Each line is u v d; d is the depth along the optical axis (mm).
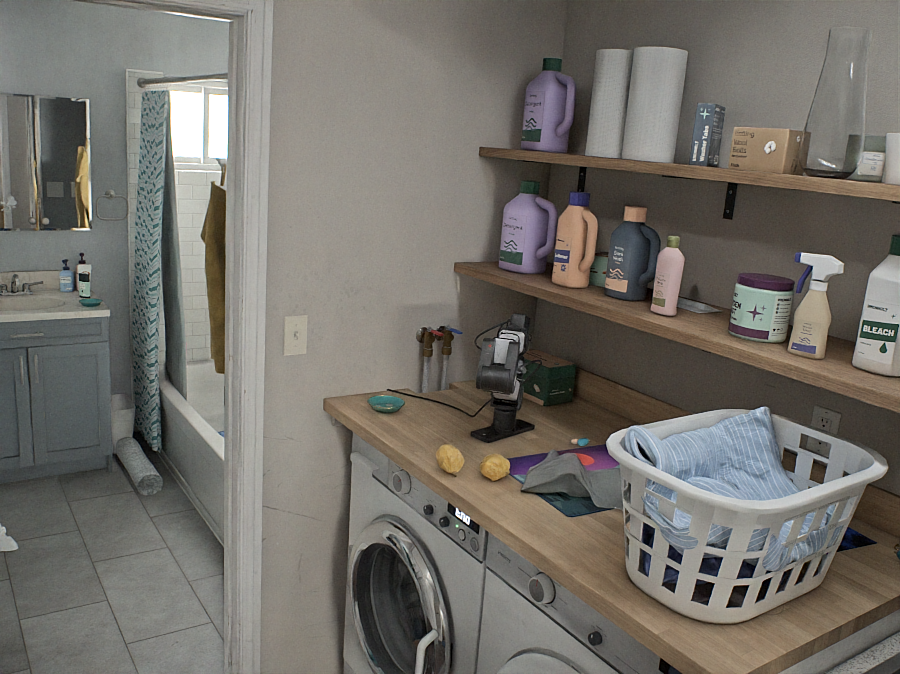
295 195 2177
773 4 1922
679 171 1830
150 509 3711
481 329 2649
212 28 4304
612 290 2111
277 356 2265
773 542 1311
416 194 2386
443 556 2027
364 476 2365
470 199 2498
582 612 1590
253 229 2123
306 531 2463
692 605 1362
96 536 3430
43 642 2706
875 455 1497
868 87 1745
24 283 3998
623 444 1498
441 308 2539
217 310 3034
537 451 2097
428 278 2484
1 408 3687
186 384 4194
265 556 2403
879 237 1752
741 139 1805
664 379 2304
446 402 2430
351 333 2380
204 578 3185
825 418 1887
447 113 2377
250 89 2025
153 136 3915
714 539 1311
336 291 2318
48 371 3765
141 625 2851
